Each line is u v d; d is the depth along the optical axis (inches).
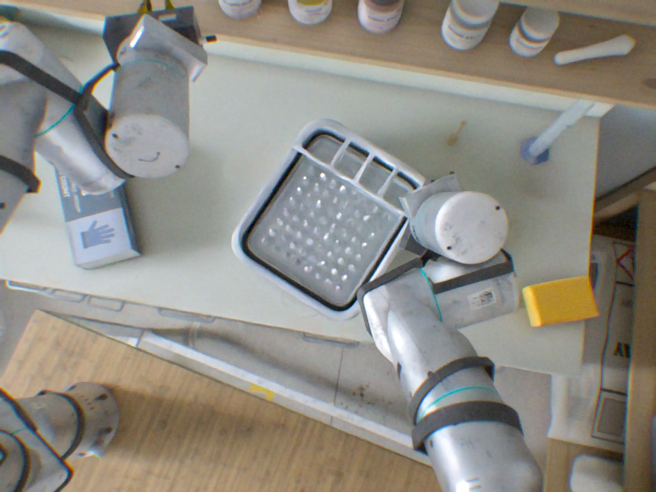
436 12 37.18
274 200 45.62
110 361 48.16
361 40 36.67
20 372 47.84
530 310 45.54
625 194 64.77
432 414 24.09
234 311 46.20
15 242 47.08
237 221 47.78
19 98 23.10
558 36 36.97
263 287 46.65
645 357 57.67
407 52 36.54
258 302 46.39
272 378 79.55
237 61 50.85
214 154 48.98
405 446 77.96
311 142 46.95
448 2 37.35
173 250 47.17
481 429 22.60
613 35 37.05
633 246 69.77
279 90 50.33
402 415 78.81
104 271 46.70
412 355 26.70
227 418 47.35
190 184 48.38
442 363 25.51
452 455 22.49
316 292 44.13
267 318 46.13
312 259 45.37
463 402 23.53
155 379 47.91
